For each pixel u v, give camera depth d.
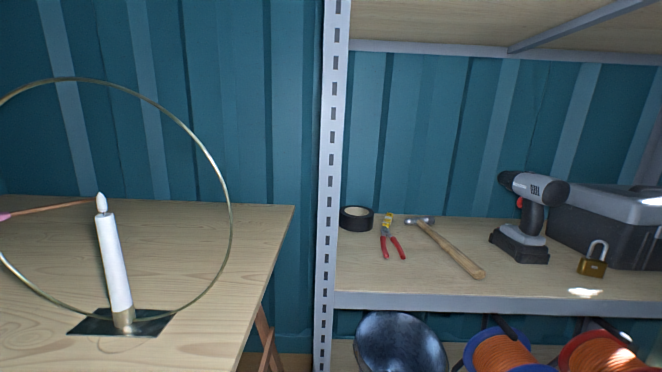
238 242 0.554
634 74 0.826
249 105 0.842
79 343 0.294
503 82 0.819
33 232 0.558
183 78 0.818
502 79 0.820
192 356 0.284
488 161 0.883
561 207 0.704
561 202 0.536
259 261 0.483
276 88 0.795
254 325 1.076
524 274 0.545
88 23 0.775
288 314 1.020
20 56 0.765
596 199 0.615
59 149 0.839
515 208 0.946
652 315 0.484
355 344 0.738
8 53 0.795
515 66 0.790
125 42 0.758
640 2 0.435
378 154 0.859
